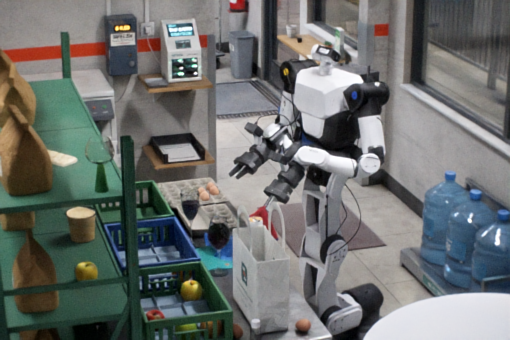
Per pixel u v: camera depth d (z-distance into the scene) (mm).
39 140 3137
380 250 6051
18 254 3405
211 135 6577
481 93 9149
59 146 3588
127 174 3081
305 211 4525
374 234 6252
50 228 3926
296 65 4453
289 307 3688
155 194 4445
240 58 9453
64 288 3166
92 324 4048
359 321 4719
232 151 7671
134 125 6411
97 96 5706
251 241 3446
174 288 3777
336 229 4531
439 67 9985
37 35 6051
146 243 4116
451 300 3859
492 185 5575
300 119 4578
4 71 4050
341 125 4287
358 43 6804
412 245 6115
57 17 6050
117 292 3434
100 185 3176
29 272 3249
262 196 6842
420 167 6440
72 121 3854
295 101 4376
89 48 6168
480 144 5663
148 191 4502
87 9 6087
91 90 5725
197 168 6627
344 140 4342
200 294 3691
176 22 6154
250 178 7151
